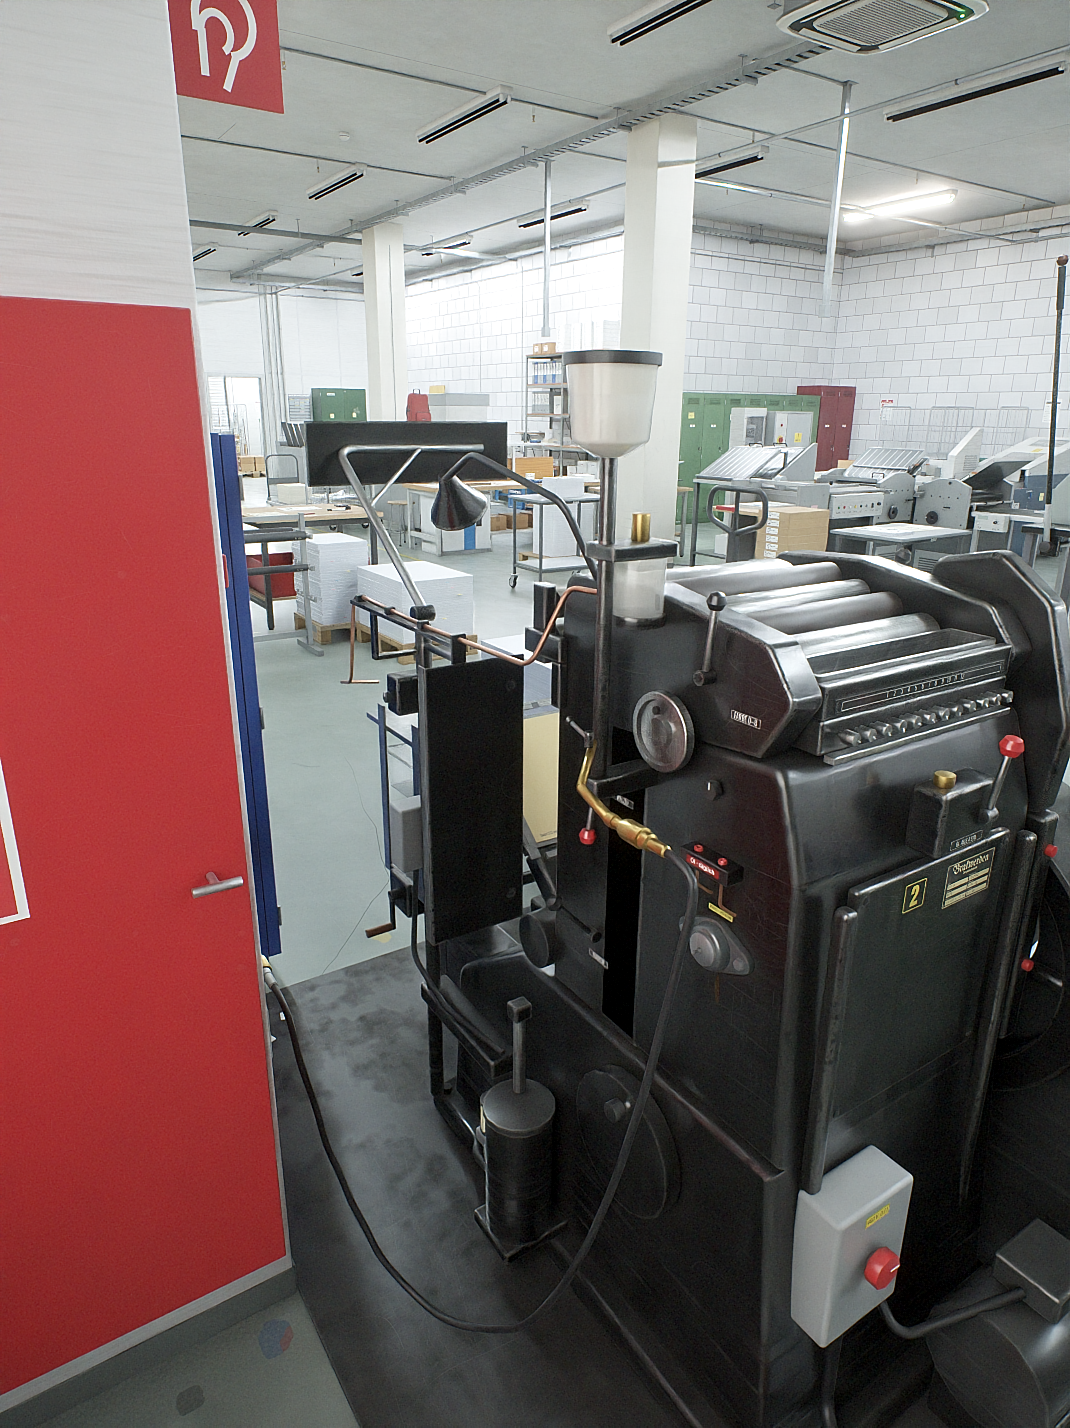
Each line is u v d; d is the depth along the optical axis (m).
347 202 11.601
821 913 1.122
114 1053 1.070
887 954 1.199
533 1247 1.656
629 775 1.248
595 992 1.514
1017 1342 1.280
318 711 4.807
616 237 12.605
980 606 1.316
